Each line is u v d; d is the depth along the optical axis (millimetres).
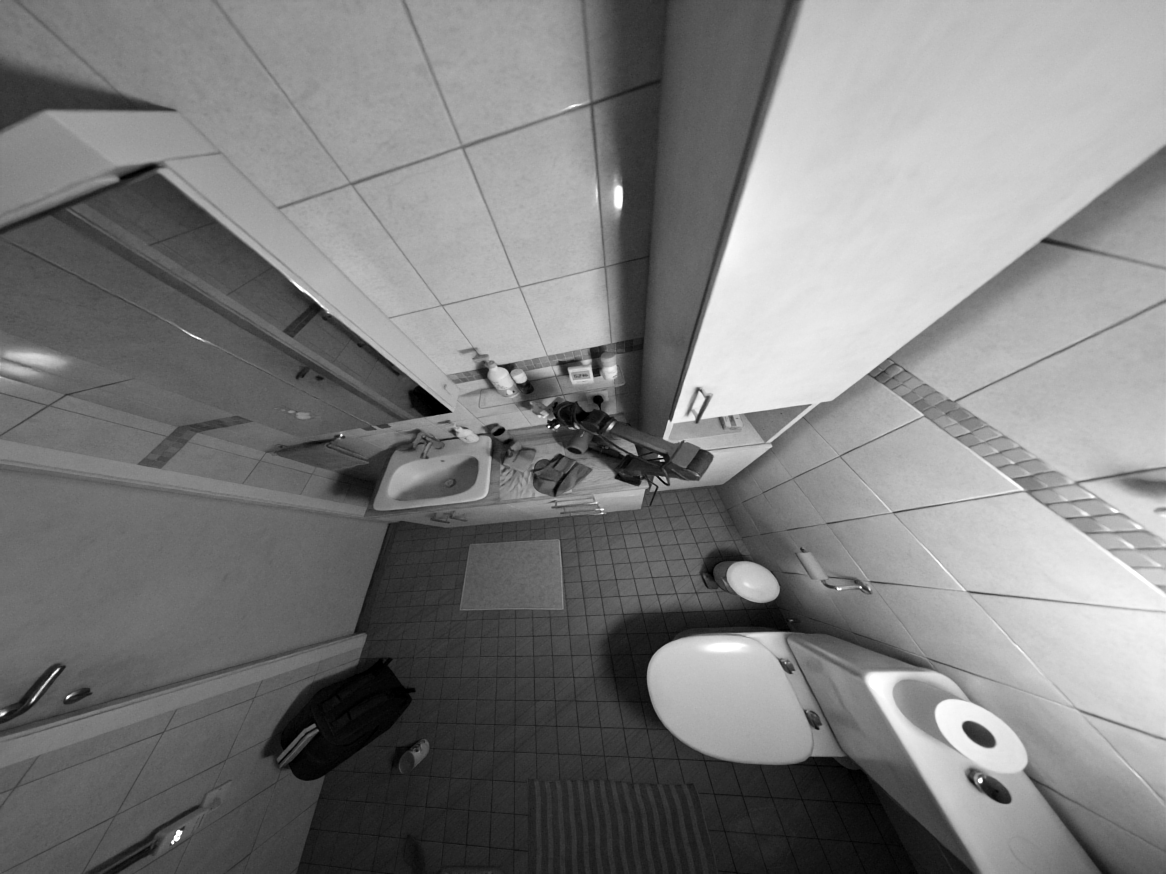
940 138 240
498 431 1196
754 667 880
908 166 257
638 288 644
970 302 430
